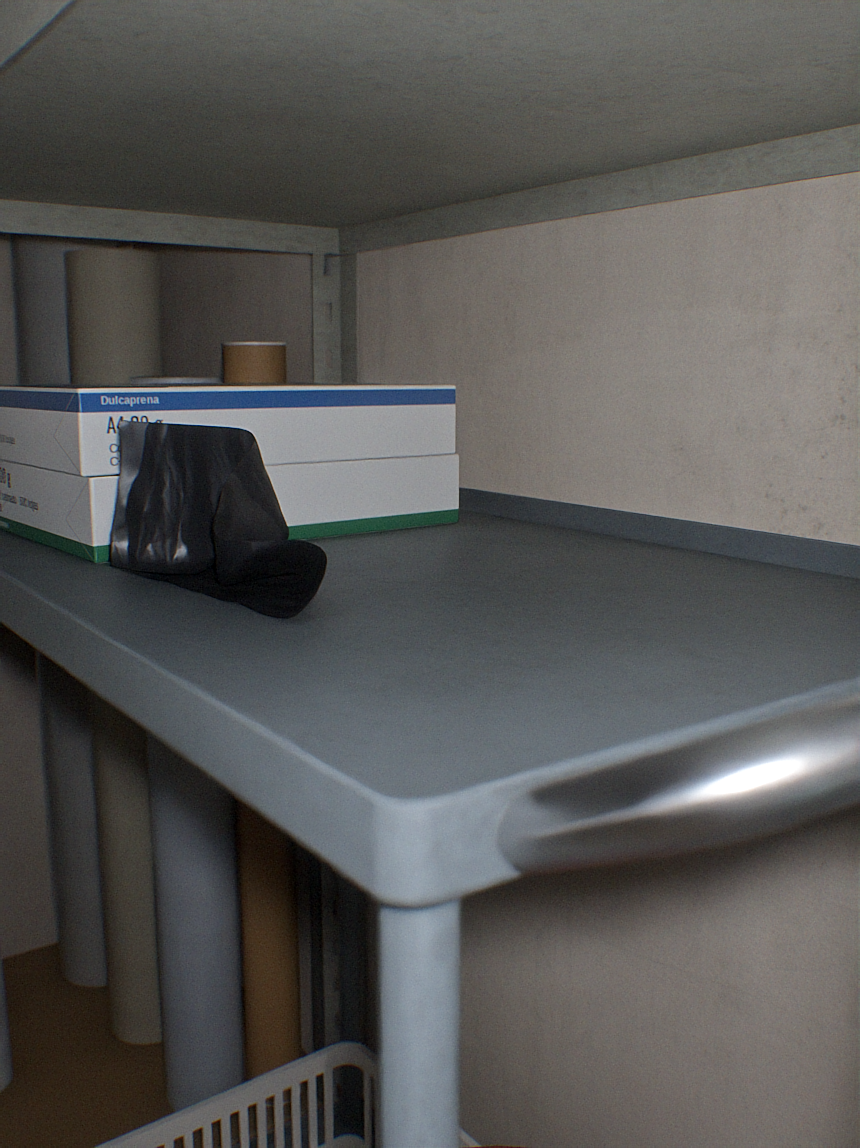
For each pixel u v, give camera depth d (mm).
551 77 546
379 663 434
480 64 524
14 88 564
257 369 1170
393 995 273
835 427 685
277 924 1293
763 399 728
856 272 661
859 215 655
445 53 506
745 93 573
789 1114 771
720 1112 827
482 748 336
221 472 591
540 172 809
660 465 811
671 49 496
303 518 749
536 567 650
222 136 686
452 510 836
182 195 916
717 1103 828
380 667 428
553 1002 984
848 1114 728
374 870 255
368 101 597
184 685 343
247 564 538
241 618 512
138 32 473
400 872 251
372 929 1248
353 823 261
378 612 526
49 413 674
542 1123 1017
